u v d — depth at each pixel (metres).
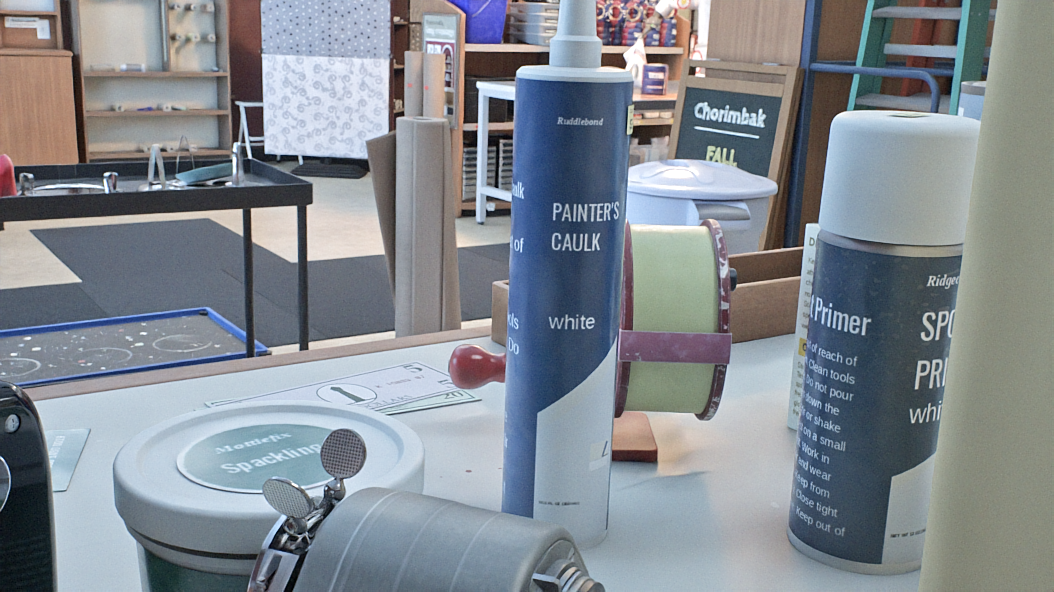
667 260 0.592
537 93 0.467
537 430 0.501
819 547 0.514
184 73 7.695
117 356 3.130
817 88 4.152
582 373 0.493
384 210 2.612
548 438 0.500
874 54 4.060
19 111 7.117
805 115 4.086
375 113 7.706
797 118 4.107
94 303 4.364
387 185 2.603
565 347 0.489
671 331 0.582
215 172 2.575
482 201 6.240
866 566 0.505
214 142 8.169
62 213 2.323
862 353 0.484
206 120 8.102
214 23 7.973
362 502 0.284
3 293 4.461
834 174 0.486
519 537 0.268
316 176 7.763
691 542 0.529
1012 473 0.312
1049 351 0.299
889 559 0.503
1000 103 0.301
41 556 0.379
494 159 6.468
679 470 0.612
